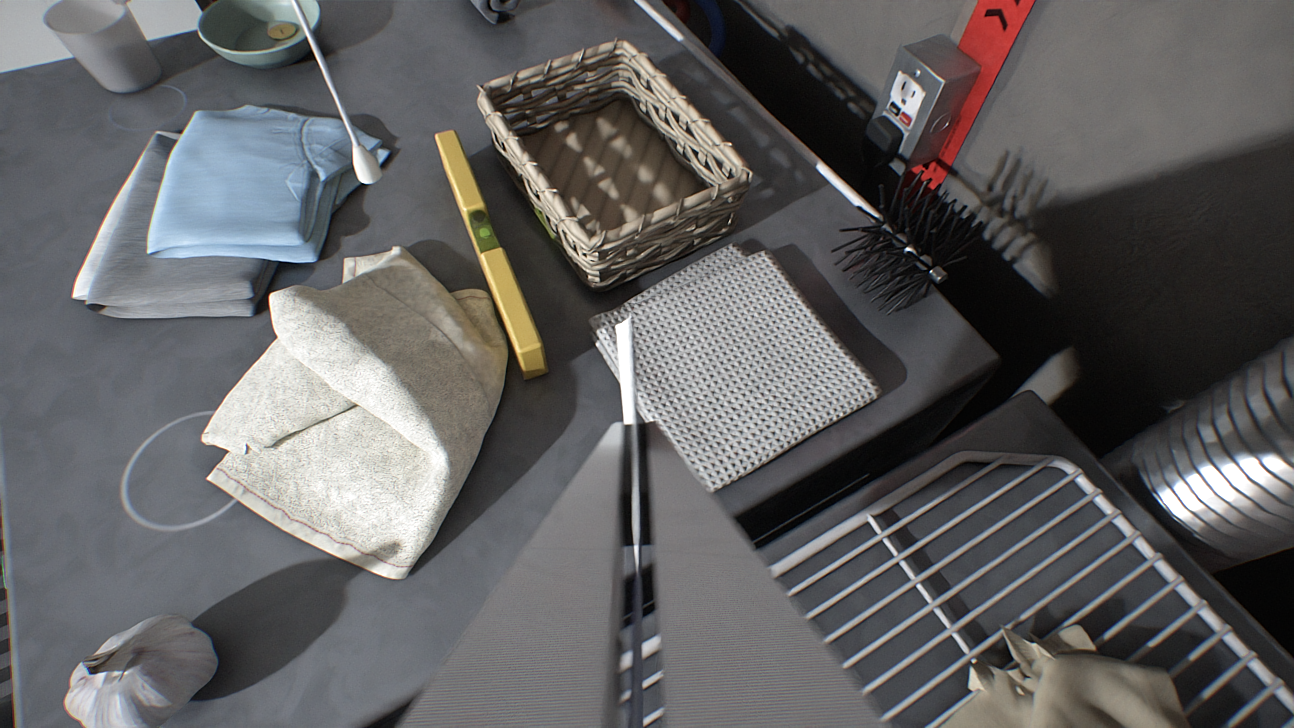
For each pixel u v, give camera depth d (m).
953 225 0.469
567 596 0.072
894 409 0.488
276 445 0.444
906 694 0.390
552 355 0.499
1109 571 0.433
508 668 0.060
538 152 0.603
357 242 0.547
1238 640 0.407
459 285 0.529
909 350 0.516
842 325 0.525
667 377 0.480
